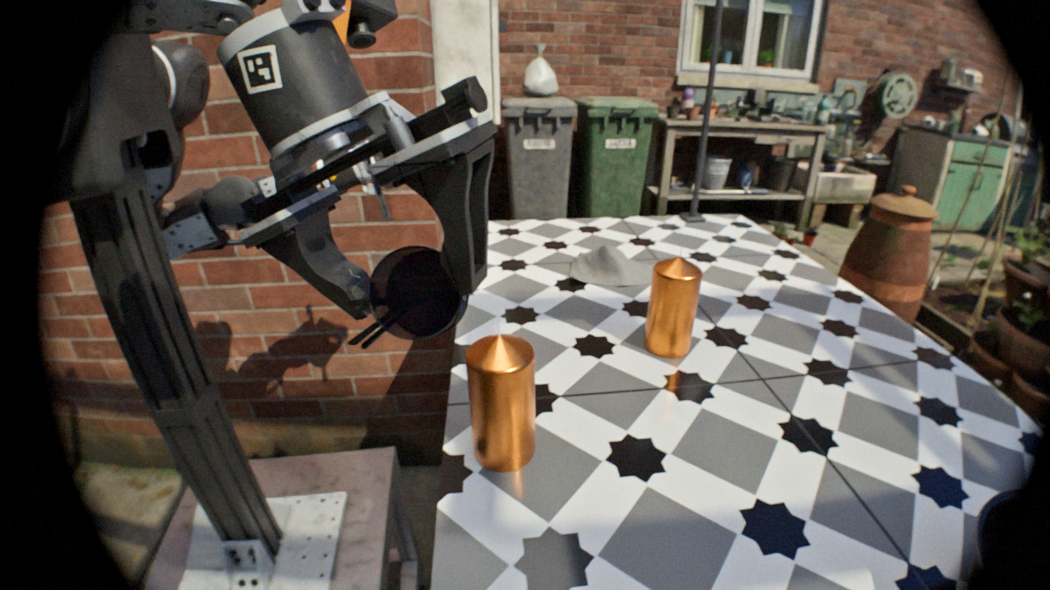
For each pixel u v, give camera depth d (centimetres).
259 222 22.8
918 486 43.9
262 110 18.4
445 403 133.8
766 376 62.5
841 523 40.8
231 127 93.6
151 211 44.0
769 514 42.3
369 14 24.2
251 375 122.2
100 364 115.0
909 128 372.3
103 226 38.6
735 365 64.9
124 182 39.2
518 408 44.0
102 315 108.5
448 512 42.7
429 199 20.0
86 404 120.4
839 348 68.8
